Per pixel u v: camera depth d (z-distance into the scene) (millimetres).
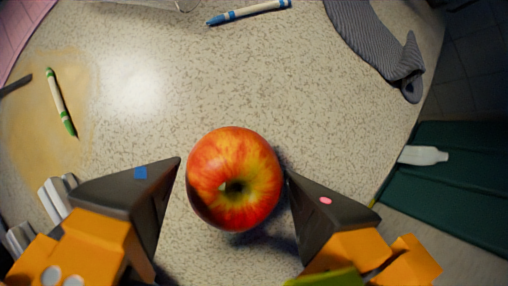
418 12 187
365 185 165
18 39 74
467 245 179
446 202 293
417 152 359
